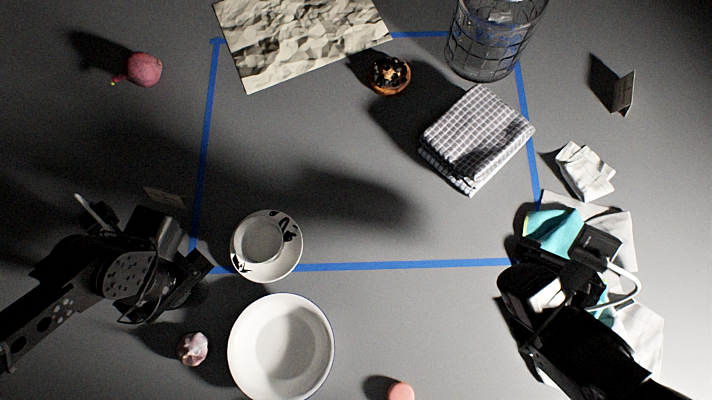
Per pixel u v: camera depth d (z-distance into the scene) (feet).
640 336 2.257
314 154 2.661
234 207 2.577
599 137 2.624
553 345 1.505
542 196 2.515
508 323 2.315
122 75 2.728
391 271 2.425
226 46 2.933
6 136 2.791
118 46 2.973
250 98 2.801
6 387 2.308
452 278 2.400
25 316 1.205
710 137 2.597
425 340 2.306
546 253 1.861
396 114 2.724
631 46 2.814
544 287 1.479
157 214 1.713
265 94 2.805
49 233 2.572
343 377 2.265
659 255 2.392
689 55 2.778
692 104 2.669
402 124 2.701
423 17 2.943
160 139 2.736
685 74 2.736
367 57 2.861
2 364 1.138
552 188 2.536
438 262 2.430
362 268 2.436
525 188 2.543
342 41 2.903
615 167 2.561
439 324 2.328
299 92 2.800
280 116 2.751
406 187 2.573
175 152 2.703
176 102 2.814
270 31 2.952
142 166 2.683
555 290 1.496
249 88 2.816
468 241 2.460
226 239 2.518
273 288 2.422
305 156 2.660
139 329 2.380
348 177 2.607
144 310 1.945
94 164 2.701
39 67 2.948
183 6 3.056
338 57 2.863
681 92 2.698
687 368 2.208
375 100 2.760
